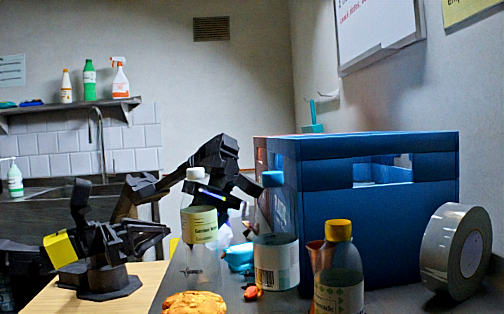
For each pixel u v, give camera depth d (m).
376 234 0.587
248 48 2.292
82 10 2.157
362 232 0.584
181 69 2.258
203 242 0.611
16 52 2.128
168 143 2.285
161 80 2.250
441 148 0.588
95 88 2.105
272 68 2.317
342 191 0.575
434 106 0.754
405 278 0.600
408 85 0.862
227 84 2.296
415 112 0.840
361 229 0.584
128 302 0.970
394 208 0.587
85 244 0.527
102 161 2.190
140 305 0.952
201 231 0.609
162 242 2.271
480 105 0.599
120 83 2.078
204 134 2.305
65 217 1.655
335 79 1.452
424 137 0.583
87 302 0.964
